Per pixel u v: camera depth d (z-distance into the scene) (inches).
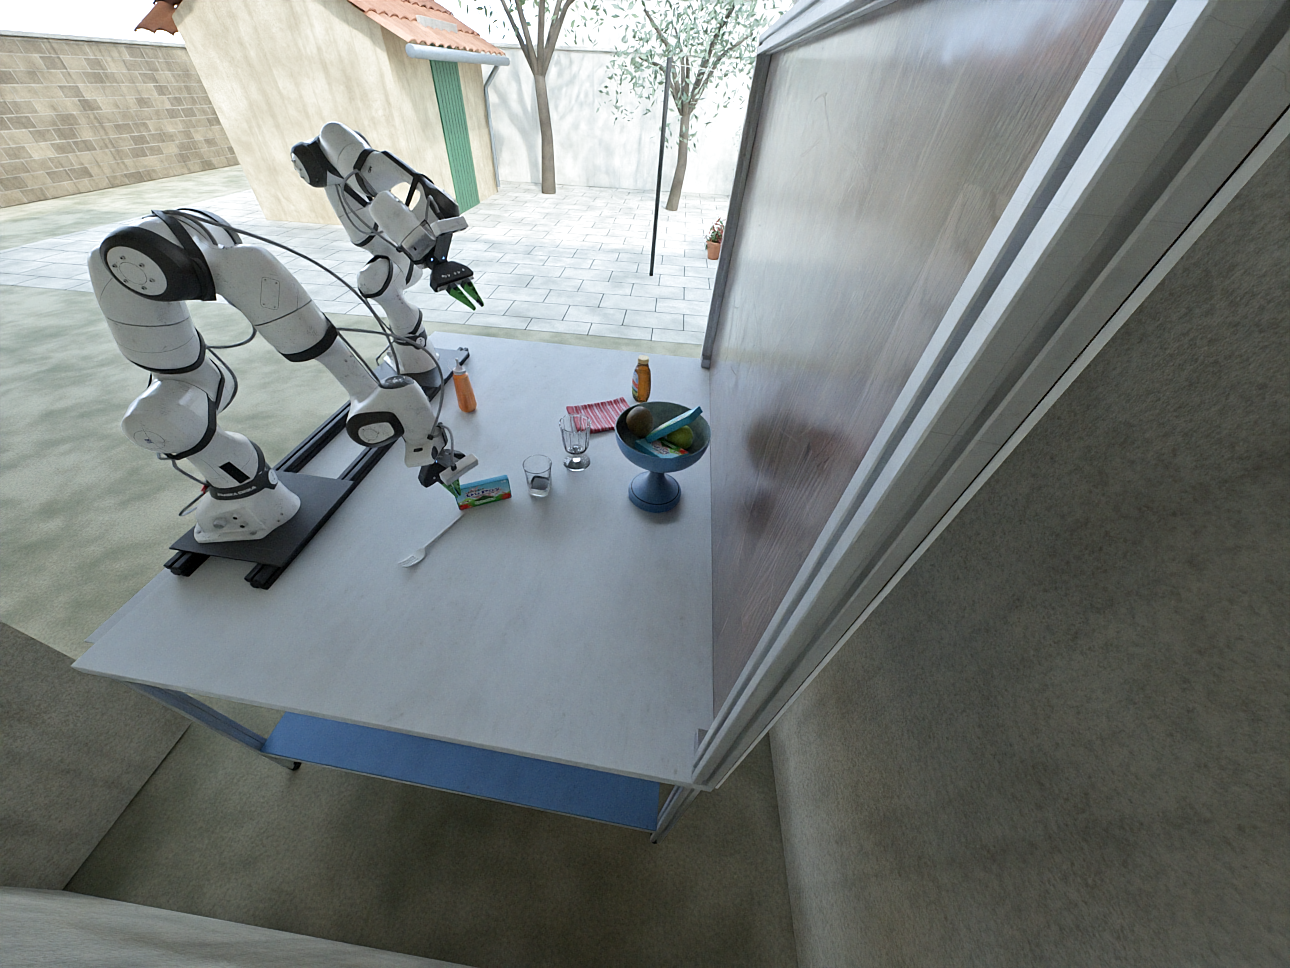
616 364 72.58
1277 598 14.60
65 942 25.10
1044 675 22.39
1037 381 7.58
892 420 9.88
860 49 19.58
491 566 42.01
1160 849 16.96
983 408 8.43
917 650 32.35
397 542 43.74
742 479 33.40
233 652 35.04
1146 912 17.18
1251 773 14.76
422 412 37.41
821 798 44.60
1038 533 23.58
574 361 72.84
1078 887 19.72
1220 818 15.39
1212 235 17.40
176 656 34.65
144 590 38.96
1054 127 6.43
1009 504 25.64
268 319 29.18
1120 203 5.81
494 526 45.73
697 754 28.90
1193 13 4.76
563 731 31.65
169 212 26.71
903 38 15.34
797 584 14.53
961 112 11.35
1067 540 21.95
